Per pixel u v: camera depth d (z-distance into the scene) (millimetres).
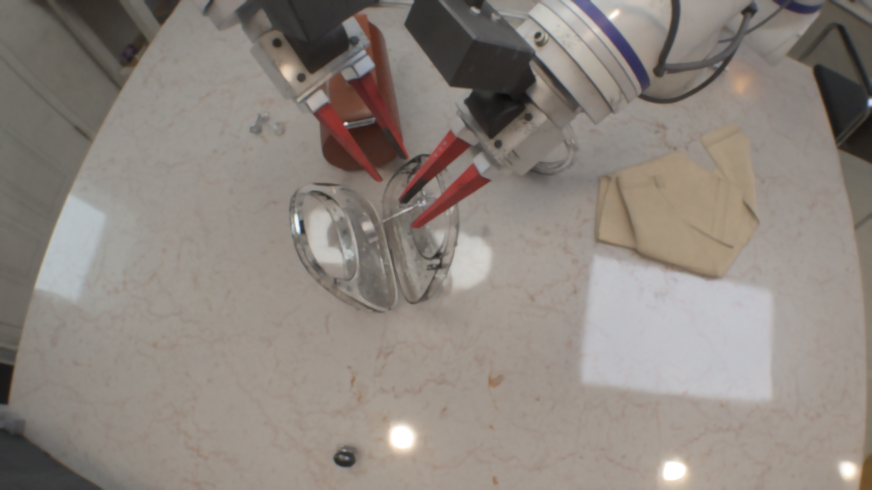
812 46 1182
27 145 1033
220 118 756
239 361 610
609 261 674
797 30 527
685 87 352
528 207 701
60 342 602
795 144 773
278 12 176
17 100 934
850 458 556
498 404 601
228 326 627
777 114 798
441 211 348
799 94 827
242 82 786
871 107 910
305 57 245
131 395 583
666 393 606
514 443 583
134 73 807
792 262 681
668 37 212
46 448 535
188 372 601
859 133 1020
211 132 745
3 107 879
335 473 563
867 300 1390
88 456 541
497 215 696
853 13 949
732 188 712
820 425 581
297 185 708
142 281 646
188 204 695
